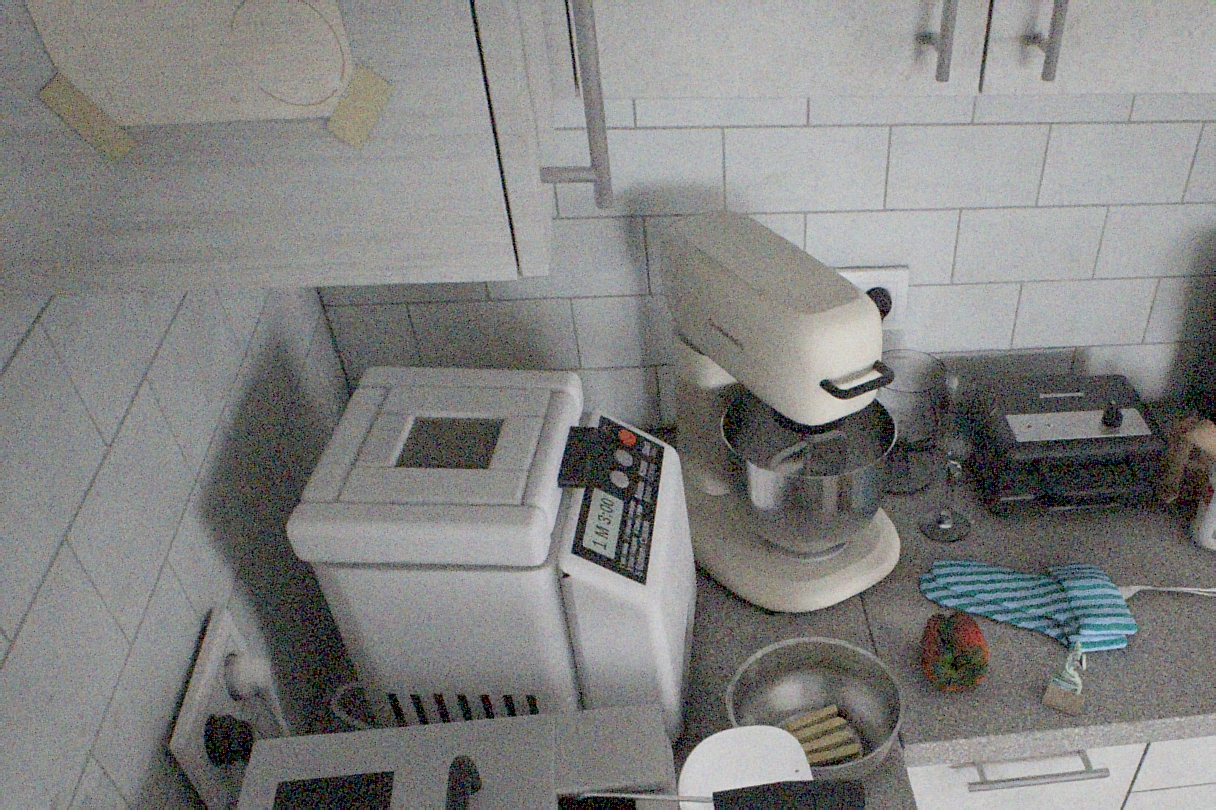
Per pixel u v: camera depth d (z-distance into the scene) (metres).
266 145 0.594
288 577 1.099
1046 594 1.284
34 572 0.657
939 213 1.349
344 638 0.981
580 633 0.971
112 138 0.578
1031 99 1.267
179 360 0.889
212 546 0.920
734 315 1.110
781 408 1.121
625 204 1.276
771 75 0.900
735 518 1.327
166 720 0.809
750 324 1.092
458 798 0.708
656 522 1.020
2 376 0.643
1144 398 1.612
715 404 1.270
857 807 0.760
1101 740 1.187
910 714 1.167
